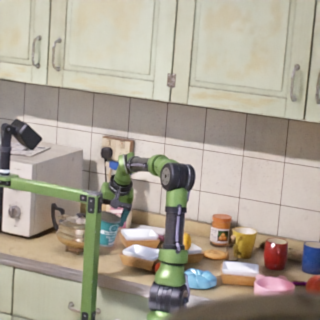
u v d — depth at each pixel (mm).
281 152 3238
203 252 3182
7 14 3233
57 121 3586
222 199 3356
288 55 2852
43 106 3601
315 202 3216
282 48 2853
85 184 3579
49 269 2978
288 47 2848
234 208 3342
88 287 2456
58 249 3124
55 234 3290
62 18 3145
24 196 3168
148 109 3420
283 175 3248
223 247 3285
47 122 3605
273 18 2849
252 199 3309
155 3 3005
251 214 3319
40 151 3320
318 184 3202
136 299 2875
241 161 3303
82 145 3557
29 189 2493
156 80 3039
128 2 3038
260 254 3236
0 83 3665
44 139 3622
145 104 3421
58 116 3580
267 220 3298
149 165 2505
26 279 3031
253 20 2876
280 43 2853
